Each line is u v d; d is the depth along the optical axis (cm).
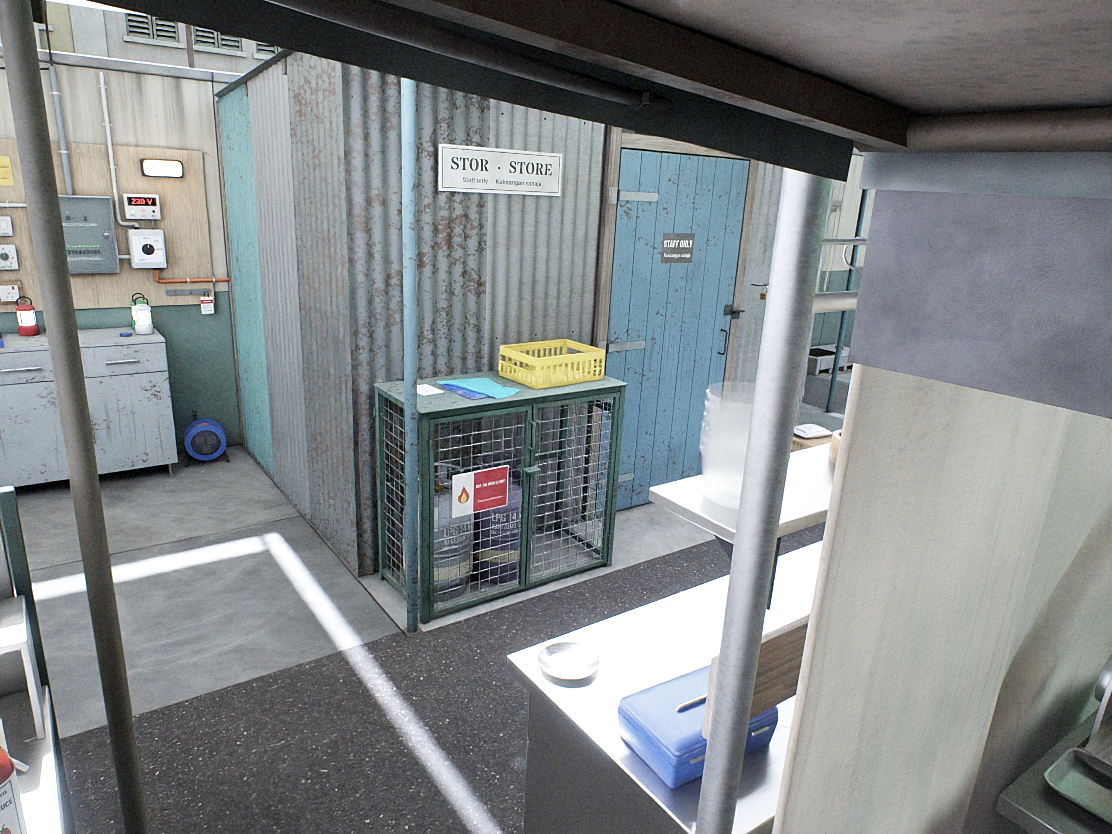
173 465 474.8
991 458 105.5
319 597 335.8
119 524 393.6
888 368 58.8
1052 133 43.9
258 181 398.2
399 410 341.1
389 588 345.7
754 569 85.5
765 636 116.5
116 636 153.1
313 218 337.8
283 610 324.4
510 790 234.7
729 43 40.3
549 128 346.1
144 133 435.6
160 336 435.3
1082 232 46.8
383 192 309.4
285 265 380.6
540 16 33.0
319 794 229.3
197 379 489.2
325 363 351.5
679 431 451.4
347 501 352.5
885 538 92.2
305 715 262.4
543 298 369.9
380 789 232.4
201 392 492.8
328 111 306.9
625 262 391.2
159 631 305.2
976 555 112.0
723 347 453.8
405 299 270.6
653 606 182.0
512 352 340.0
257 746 247.1
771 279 77.6
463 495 313.5
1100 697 147.5
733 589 87.7
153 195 439.9
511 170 339.1
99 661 153.3
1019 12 30.0
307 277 357.6
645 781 127.9
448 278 337.1
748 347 470.8
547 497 407.6
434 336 341.6
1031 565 131.9
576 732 141.5
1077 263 47.3
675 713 132.6
